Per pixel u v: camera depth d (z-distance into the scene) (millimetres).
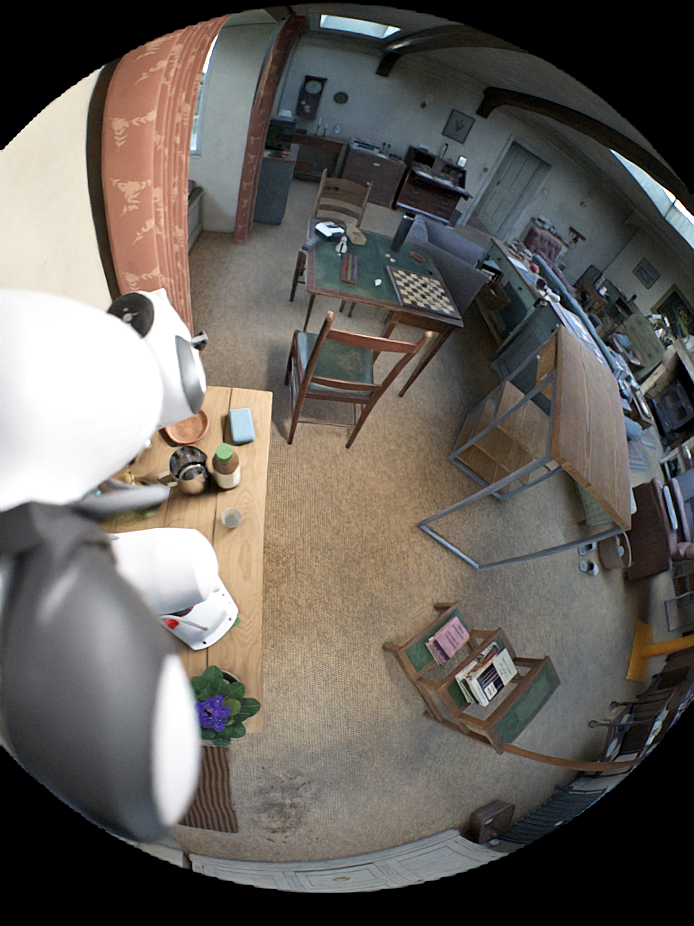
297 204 3273
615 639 1614
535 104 1466
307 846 687
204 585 323
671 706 623
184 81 329
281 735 1041
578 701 1324
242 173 1906
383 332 1571
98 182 435
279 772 940
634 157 741
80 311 102
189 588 309
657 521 1672
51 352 75
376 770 1017
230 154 1887
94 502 79
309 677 1203
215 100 1381
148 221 542
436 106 2619
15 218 238
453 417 2142
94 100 208
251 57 1029
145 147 378
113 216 489
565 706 1300
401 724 1162
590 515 1901
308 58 1964
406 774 1019
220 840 609
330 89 2498
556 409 972
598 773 735
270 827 741
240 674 559
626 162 1310
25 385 64
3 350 56
